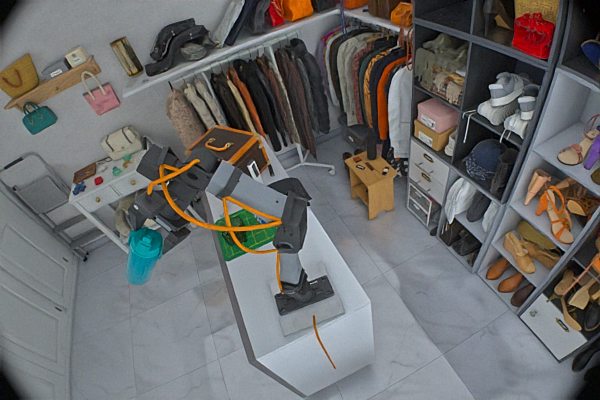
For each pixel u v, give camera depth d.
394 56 1.755
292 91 2.289
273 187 1.291
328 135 3.116
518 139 1.137
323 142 3.138
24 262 2.029
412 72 1.527
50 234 2.512
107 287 2.447
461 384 1.463
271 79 2.006
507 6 1.051
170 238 0.635
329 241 1.113
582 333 1.162
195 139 2.016
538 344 1.481
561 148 1.062
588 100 1.055
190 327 2.043
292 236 0.625
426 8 1.303
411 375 1.557
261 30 1.872
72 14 1.653
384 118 2.012
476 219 1.678
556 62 0.847
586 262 1.066
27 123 1.854
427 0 1.278
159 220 0.627
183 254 2.515
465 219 1.738
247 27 1.975
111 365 1.952
